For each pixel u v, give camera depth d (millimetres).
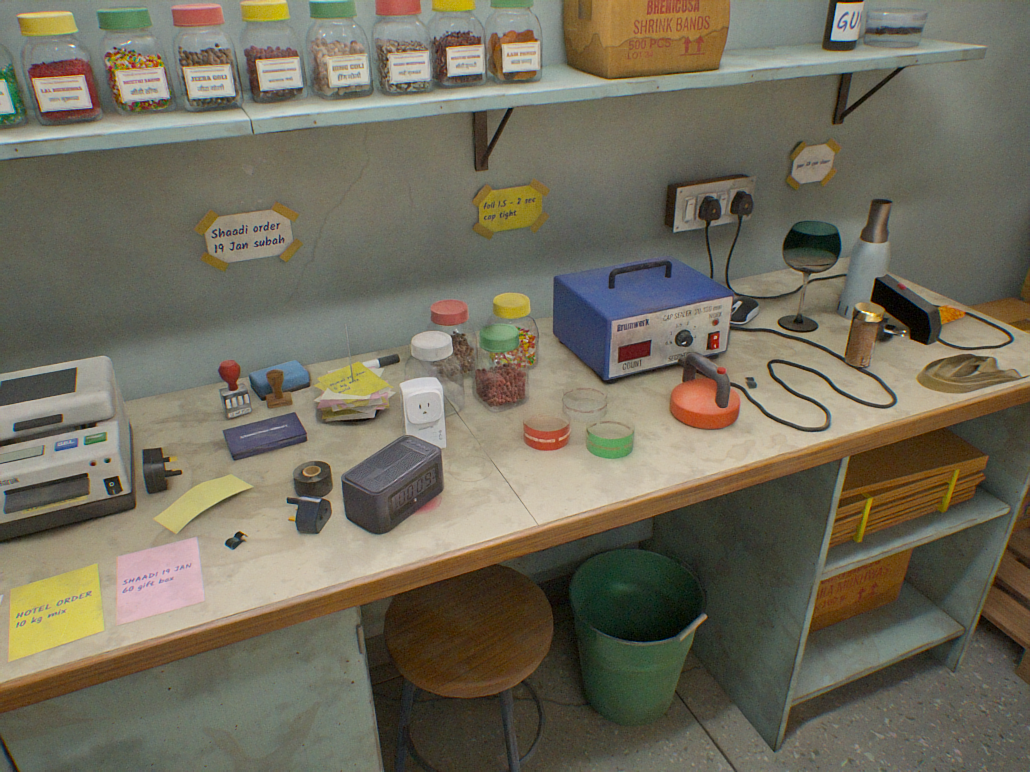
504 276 1600
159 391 1431
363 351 1554
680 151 1628
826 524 1420
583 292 1444
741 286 1796
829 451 1257
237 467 1229
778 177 1756
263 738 1089
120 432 1146
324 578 1016
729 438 1272
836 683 1719
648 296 1423
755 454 1232
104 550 1070
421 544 1068
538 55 1249
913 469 1573
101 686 948
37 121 1086
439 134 1418
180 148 1266
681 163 1642
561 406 1366
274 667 1039
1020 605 1953
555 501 1142
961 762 1703
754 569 1652
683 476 1187
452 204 1487
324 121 1115
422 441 1163
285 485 1187
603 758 1728
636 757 1728
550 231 1594
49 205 1231
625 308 1381
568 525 1104
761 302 1719
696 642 1942
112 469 1098
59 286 1288
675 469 1203
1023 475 1625
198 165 1288
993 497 1693
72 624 956
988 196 2047
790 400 1368
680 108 1583
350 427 1321
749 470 1202
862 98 1668
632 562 1861
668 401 1373
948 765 1698
